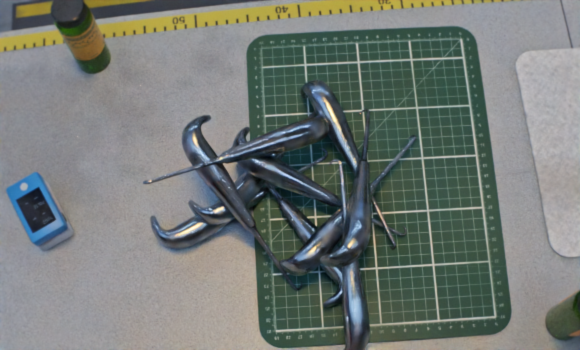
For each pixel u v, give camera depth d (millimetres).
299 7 790
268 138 683
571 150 751
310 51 775
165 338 714
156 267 729
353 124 758
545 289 724
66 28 689
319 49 776
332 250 693
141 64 776
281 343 710
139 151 755
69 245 734
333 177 746
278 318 715
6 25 1784
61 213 718
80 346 713
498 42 781
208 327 717
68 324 717
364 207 677
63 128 761
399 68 771
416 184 744
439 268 726
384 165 748
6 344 713
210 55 778
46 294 724
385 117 759
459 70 771
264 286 722
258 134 755
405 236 733
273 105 762
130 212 741
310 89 729
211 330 716
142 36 783
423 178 745
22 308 721
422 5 790
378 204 740
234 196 685
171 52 779
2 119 764
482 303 718
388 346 713
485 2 791
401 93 765
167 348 712
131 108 765
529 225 738
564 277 727
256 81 768
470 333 712
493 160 749
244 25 786
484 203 740
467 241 731
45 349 712
